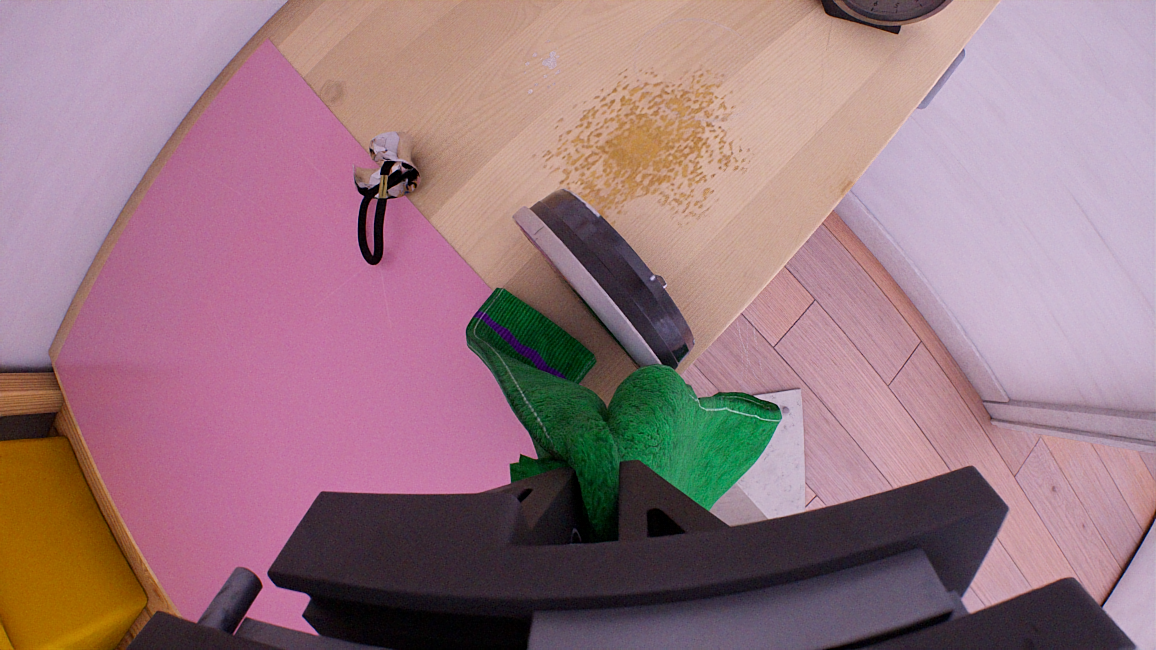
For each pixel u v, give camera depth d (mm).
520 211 201
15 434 345
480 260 293
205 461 301
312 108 315
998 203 629
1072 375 683
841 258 1148
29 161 226
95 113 253
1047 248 580
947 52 277
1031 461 1036
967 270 834
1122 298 480
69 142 247
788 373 1139
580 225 180
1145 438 547
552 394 128
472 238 295
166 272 319
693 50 293
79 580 266
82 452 343
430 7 315
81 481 332
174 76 297
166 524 302
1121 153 364
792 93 285
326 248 302
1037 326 715
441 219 297
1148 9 247
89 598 264
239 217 314
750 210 282
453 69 307
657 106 292
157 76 282
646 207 287
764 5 292
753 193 282
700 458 215
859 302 1135
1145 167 345
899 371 1111
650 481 89
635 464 95
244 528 294
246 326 305
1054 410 776
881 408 1107
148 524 304
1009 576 1008
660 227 286
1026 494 1028
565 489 82
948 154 666
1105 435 647
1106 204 425
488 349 192
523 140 297
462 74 306
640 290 176
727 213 283
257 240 310
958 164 660
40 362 336
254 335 303
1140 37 268
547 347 277
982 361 972
